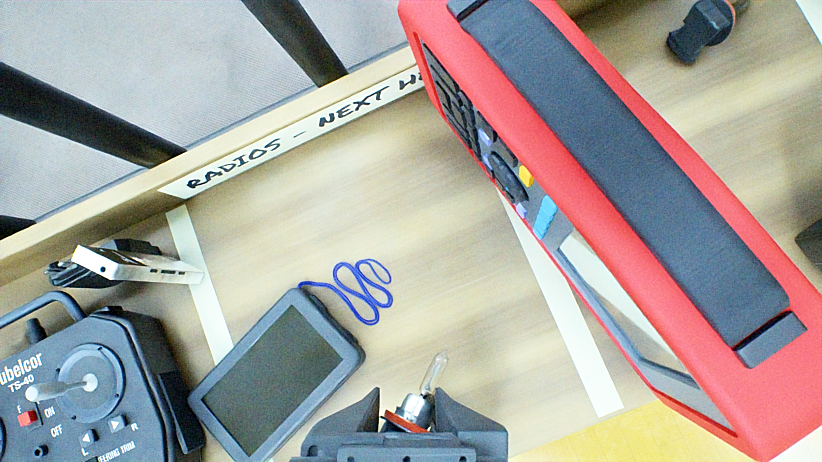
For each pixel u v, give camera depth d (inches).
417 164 15.53
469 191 15.21
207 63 24.12
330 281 15.51
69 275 14.38
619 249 8.45
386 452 7.53
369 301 15.21
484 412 14.45
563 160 8.95
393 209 15.48
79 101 13.41
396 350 14.99
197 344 15.89
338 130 16.01
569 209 8.77
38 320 15.96
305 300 14.86
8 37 25.91
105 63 24.93
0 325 15.23
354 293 15.36
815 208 13.80
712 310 7.71
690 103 14.58
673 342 8.21
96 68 24.97
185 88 24.14
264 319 14.96
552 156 9.01
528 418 14.26
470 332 14.75
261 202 16.11
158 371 14.69
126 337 14.39
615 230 8.51
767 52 14.43
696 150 14.42
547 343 14.41
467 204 15.18
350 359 14.47
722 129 14.38
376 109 15.75
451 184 15.31
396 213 15.45
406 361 14.92
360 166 15.78
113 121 14.41
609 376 14.07
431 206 15.32
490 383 14.51
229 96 23.76
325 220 15.75
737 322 7.66
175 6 24.72
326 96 14.28
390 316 15.13
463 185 15.26
